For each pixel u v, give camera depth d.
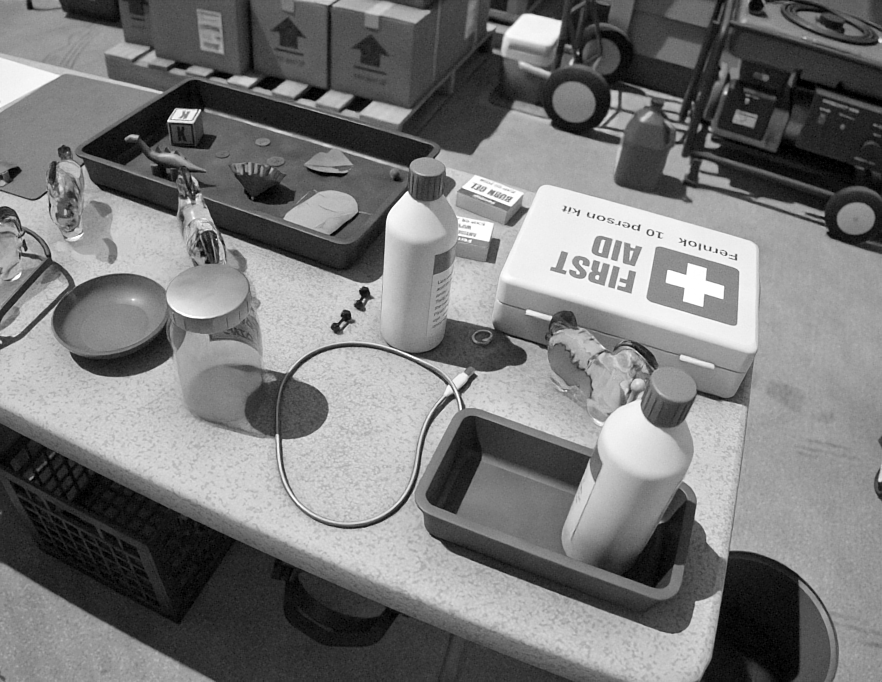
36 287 0.808
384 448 0.688
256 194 0.943
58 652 1.215
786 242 2.305
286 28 2.425
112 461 0.657
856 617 1.371
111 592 1.310
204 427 0.688
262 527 0.620
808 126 2.235
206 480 0.646
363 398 0.730
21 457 1.503
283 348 0.770
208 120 1.093
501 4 3.180
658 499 0.521
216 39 2.495
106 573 1.272
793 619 1.163
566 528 0.606
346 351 0.774
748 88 2.289
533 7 3.324
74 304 0.770
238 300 0.624
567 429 0.721
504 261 0.903
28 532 1.378
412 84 2.403
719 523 0.652
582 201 0.876
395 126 2.389
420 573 0.599
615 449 0.512
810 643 1.120
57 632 1.241
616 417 0.524
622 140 2.411
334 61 2.443
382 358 0.771
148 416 0.692
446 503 0.645
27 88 1.151
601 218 0.854
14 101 1.118
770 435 1.710
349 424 0.705
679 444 0.499
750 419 1.743
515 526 0.633
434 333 0.764
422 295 0.721
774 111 2.360
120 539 1.129
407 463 0.678
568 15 2.493
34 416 0.680
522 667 1.275
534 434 0.649
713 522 0.652
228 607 1.314
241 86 2.519
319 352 0.770
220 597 1.327
